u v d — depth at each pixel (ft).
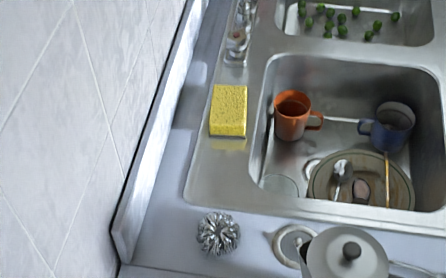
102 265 2.522
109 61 2.278
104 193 2.424
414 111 3.854
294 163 3.842
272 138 3.984
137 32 2.617
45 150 1.775
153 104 3.027
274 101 3.823
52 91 1.773
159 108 3.006
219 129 3.204
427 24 4.032
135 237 2.808
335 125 4.055
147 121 2.953
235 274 2.738
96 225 2.370
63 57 1.825
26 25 1.553
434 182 3.299
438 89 3.521
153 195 3.036
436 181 3.266
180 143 3.263
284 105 3.980
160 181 3.094
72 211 2.072
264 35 3.843
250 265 2.768
